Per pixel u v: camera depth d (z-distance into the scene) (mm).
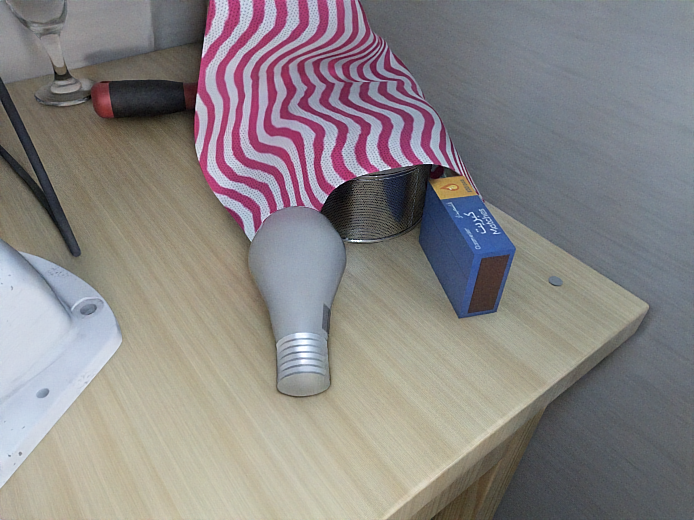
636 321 330
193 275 340
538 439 668
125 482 241
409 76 425
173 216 384
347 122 344
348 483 243
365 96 372
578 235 501
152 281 335
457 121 567
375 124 343
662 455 523
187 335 304
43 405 258
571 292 337
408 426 265
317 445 256
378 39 386
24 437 246
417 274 346
